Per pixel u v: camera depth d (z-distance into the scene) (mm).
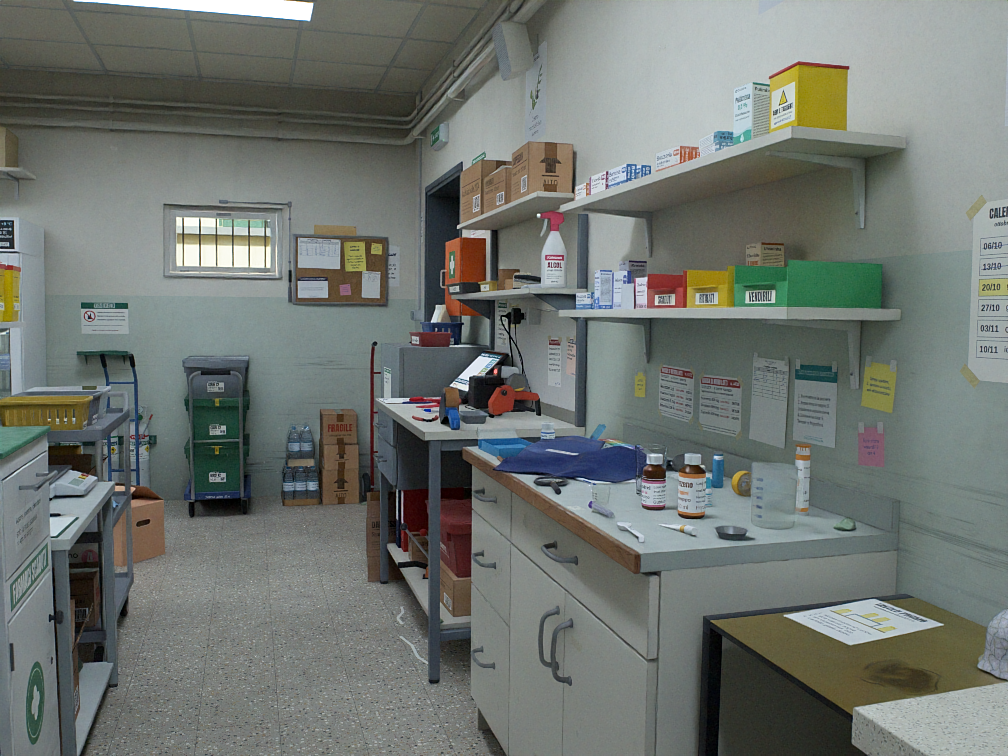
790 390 1954
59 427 3019
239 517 5530
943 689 1153
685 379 2429
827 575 1577
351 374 6314
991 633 1210
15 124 5582
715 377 2271
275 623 3631
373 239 6280
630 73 2758
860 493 1696
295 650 3340
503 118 4144
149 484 5865
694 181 2025
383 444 3968
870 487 1699
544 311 3549
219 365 5449
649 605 1481
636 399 2742
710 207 2288
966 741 803
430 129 5815
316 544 4906
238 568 4414
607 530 1623
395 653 3327
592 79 3065
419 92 6074
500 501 2359
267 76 5792
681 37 2427
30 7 4420
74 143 5691
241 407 5467
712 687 1437
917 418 1575
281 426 6197
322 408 6271
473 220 3908
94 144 5727
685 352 2430
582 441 2453
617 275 2391
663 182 2047
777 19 1980
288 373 6187
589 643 1742
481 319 4569
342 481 5957
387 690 2993
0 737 1755
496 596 2406
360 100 6201
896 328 1625
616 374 2891
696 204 2360
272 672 3127
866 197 1701
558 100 3405
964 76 1454
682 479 1723
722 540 1555
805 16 1878
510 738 2286
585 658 1763
